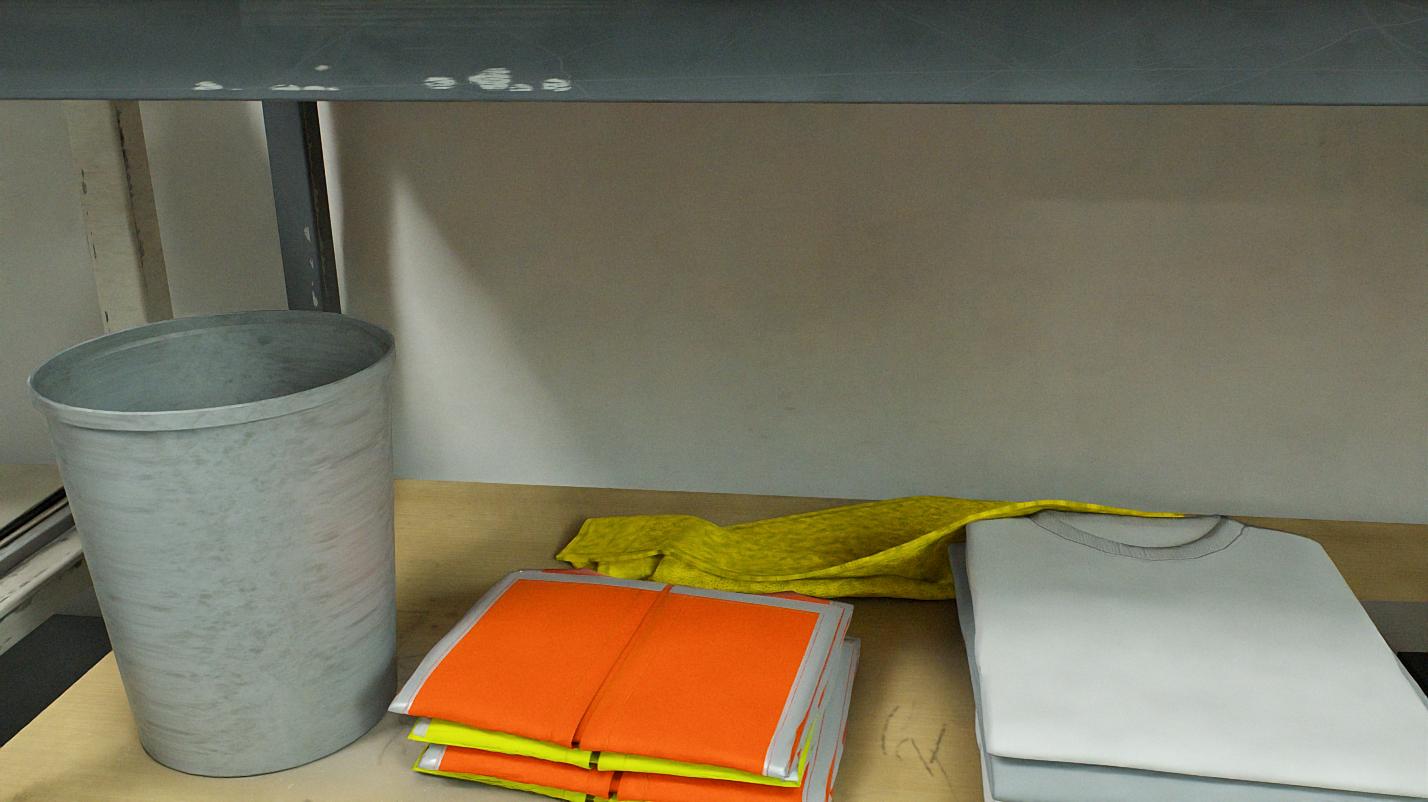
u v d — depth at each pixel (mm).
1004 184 1238
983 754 832
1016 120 1216
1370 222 1204
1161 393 1286
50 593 1132
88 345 872
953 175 1241
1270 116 1184
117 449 746
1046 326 1279
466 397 1391
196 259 1379
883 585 1061
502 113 1280
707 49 518
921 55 508
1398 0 478
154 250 1265
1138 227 1234
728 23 513
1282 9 484
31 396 773
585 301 1336
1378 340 1240
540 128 1280
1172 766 726
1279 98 495
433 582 1107
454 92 538
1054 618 863
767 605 922
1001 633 848
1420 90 488
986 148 1228
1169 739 738
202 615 790
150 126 1335
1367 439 1274
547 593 943
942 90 511
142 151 1239
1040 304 1272
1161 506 1327
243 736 830
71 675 1417
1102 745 735
